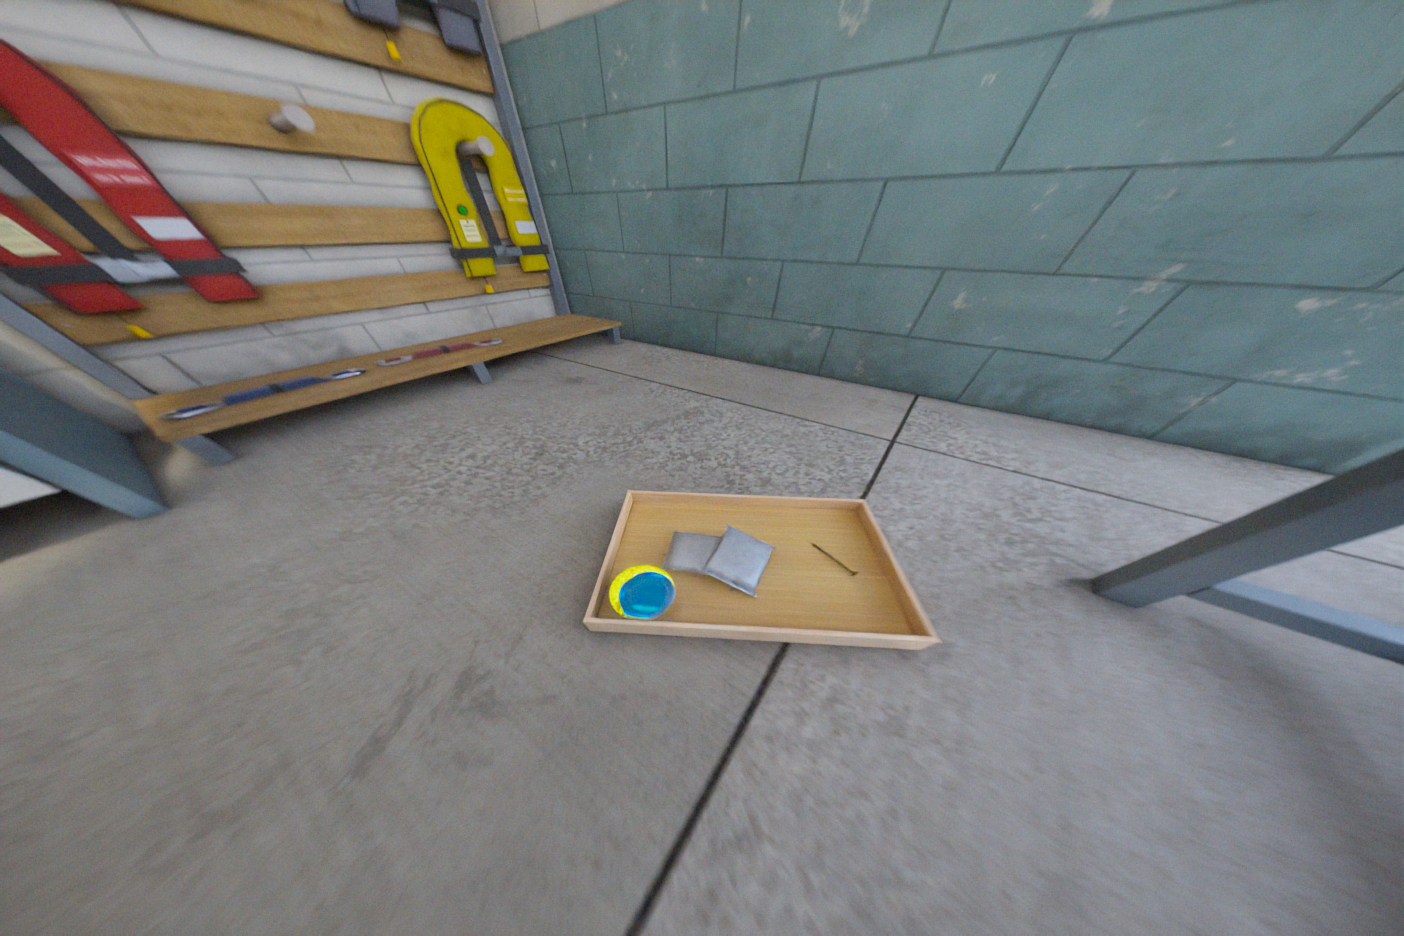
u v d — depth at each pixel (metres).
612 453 0.858
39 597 0.524
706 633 0.461
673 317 1.468
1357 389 0.703
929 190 0.828
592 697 0.417
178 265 0.803
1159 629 0.490
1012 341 0.937
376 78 0.950
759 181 0.991
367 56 0.905
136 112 0.715
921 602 0.523
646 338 1.631
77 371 0.815
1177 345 0.788
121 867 0.305
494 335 1.379
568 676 0.436
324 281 1.037
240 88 0.805
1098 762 0.368
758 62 0.834
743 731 0.391
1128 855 0.314
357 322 1.161
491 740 0.382
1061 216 0.751
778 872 0.305
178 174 0.797
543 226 1.434
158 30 0.708
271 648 0.463
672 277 1.343
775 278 1.147
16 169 0.654
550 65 1.071
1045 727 0.394
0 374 0.698
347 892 0.295
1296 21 0.515
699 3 0.819
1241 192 0.627
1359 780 0.357
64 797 0.342
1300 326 0.688
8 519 0.660
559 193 1.354
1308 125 0.559
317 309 1.054
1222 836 0.324
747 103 0.893
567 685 0.427
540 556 0.592
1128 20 0.577
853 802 0.342
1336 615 0.410
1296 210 0.611
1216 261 0.688
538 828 0.326
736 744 0.382
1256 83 0.558
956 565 0.581
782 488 0.748
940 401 1.120
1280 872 0.306
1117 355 0.850
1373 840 0.322
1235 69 0.560
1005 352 0.960
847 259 1.007
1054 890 0.297
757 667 0.446
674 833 0.324
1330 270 0.632
